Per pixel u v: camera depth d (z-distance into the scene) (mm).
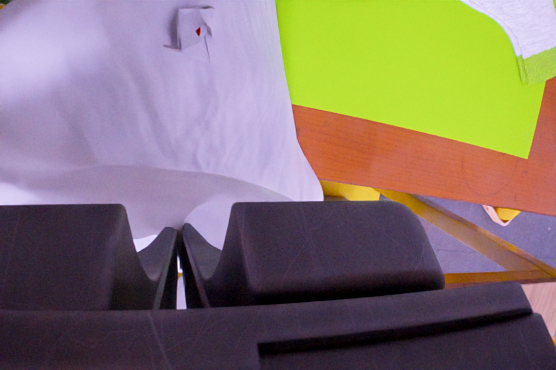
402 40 362
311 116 363
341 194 1126
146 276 58
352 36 350
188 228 135
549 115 433
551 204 473
